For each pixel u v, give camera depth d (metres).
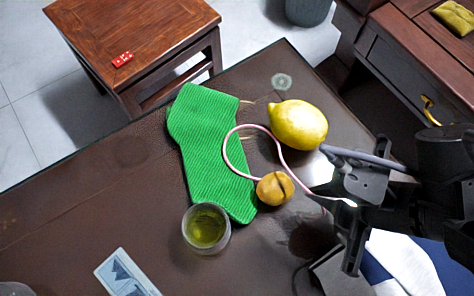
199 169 0.578
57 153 1.220
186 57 0.972
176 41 0.910
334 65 1.243
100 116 1.275
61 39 1.421
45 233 0.560
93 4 0.966
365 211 0.410
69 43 1.008
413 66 0.896
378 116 1.252
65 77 1.346
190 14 0.945
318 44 1.385
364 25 0.963
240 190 0.561
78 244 0.552
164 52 0.897
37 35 1.432
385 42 0.946
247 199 0.556
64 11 0.958
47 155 1.217
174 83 1.049
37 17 1.470
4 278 0.534
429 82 0.880
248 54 1.374
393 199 0.387
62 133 1.250
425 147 0.340
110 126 1.258
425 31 0.909
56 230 0.561
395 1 0.949
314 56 1.363
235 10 1.465
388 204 0.389
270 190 0.523
